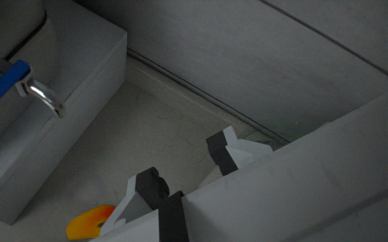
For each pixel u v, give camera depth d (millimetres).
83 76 411
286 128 476
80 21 445
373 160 91
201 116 530
